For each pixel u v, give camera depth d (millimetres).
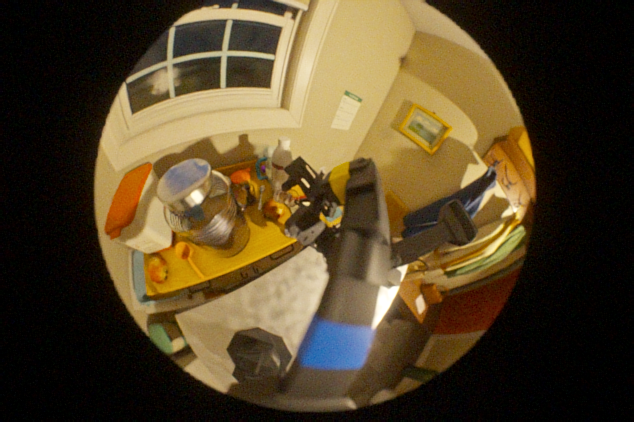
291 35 224
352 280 64
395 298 687
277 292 308
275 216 423
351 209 115
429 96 444
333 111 612
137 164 149
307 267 395
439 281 610
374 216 91
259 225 412
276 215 422
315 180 231
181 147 286
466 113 283
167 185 115
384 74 511
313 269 395
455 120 370
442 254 615
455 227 129
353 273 65
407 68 448
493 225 217
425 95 463
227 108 351
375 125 886
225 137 397
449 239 128
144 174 139
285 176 418
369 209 100
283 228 433
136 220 90
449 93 317
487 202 288
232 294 255
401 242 164
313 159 867
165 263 170
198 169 159
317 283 363
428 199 695
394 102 672
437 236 143
